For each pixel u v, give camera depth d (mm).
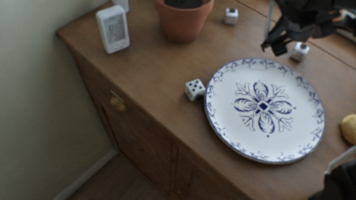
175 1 620
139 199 1391
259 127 541
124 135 1046
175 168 781
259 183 483
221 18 753
